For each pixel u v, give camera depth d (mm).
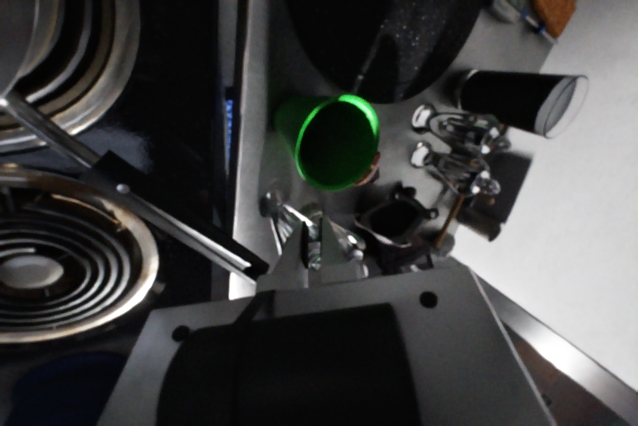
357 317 78
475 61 400
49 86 195
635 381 430
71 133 223
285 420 65
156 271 324
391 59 306
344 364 67
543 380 1057
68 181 238
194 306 111
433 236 604
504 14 363
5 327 263
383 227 486
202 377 71
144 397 88
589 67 449
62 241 251
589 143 455
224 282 418
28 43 119
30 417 1085
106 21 208
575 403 979
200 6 224
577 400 973
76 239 254
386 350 68
